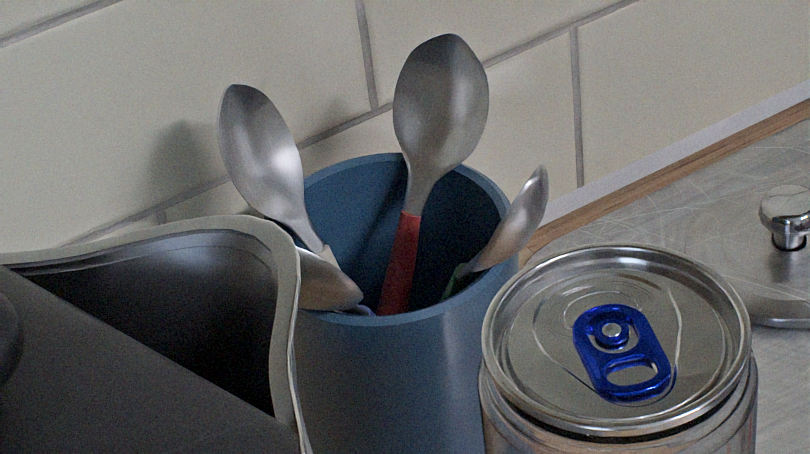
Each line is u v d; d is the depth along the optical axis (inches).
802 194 23.26
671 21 24.33
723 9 24.74
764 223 23.26
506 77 23.29
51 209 20.67
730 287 14.86
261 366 12.81
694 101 25.47
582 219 25.03
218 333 13.07
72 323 11.77
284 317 12.03
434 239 21.32
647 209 24.82
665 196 24.98
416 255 21.57
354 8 21.37
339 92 21.96
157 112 20.70
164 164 21.16
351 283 18.07
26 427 10.89
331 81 21.80
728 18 24.89
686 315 14.85
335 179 20.65
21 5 19.01
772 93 26.28
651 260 15.36
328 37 21.40
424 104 20.44
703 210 24.78
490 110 23.47
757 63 25.73
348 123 22.31
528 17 22.91
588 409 14.18
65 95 19.92
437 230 21.20
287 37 21.08
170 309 13.10
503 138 23.88
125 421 10.92
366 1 21.40
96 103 20.19
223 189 21.84
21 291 12.07
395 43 22.00
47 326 11.70
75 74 19.83
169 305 13.08
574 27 23.44
